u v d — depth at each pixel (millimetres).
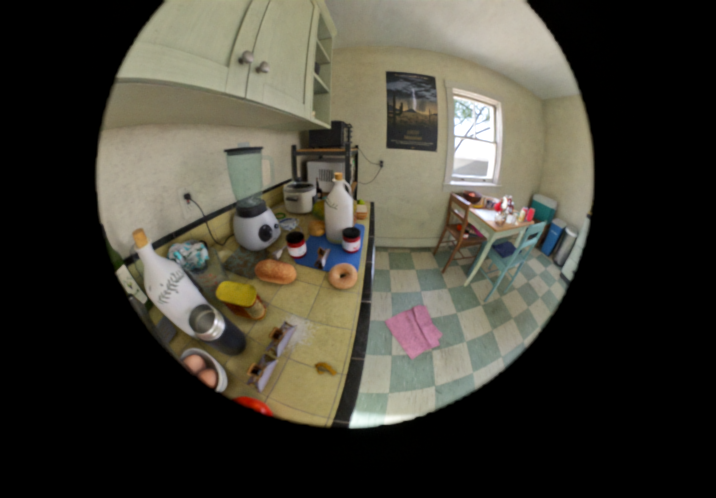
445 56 1059
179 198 262
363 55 1281
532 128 831
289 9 268
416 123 1337
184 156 283
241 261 342
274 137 821
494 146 1188
